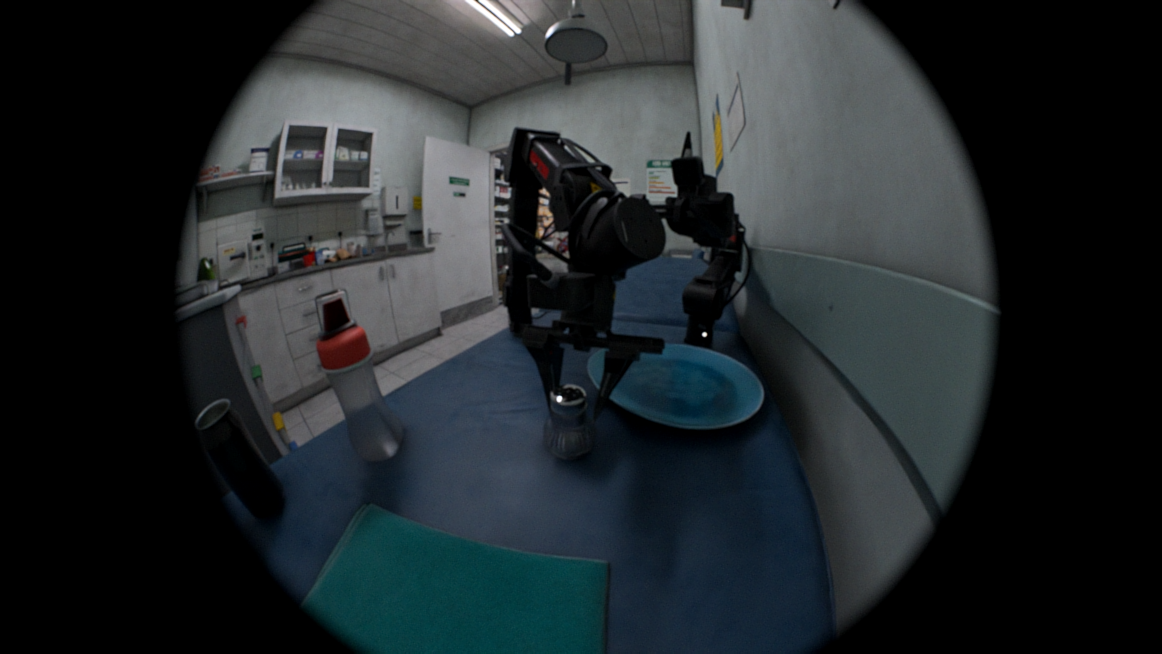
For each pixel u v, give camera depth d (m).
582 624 0.080
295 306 0.986
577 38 0.336
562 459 0.245
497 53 1.618
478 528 0.156
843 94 0.128
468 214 2.683
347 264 1.360
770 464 0.206
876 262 0.147
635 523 0.169
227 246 0.431
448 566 0.111
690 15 1.026
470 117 2.709
